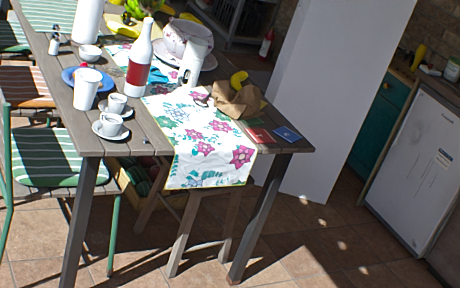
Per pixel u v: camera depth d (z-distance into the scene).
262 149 2.005
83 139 1.694
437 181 2.896
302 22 2.835
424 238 2.967
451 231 2.816
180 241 2.311
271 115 2.255
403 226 3.089
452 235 2.811
